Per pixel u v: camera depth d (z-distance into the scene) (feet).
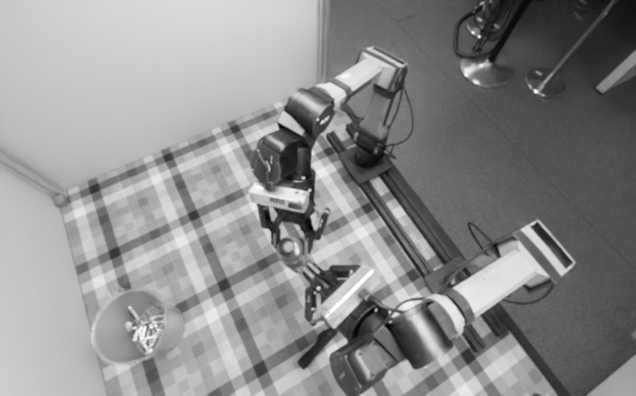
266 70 3.487
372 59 2.044
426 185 6.826
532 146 7.304
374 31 8.829
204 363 2.745
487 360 2.796
